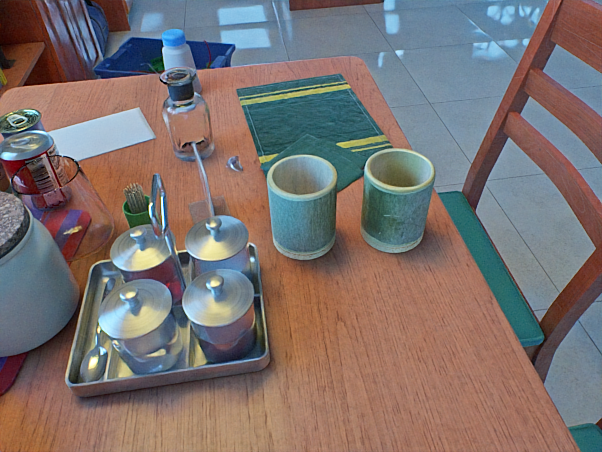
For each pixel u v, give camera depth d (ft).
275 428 1.398
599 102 7.338
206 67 8.505
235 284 1.449
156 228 1.249
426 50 8.846
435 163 6.339
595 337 4.369
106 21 9.133
